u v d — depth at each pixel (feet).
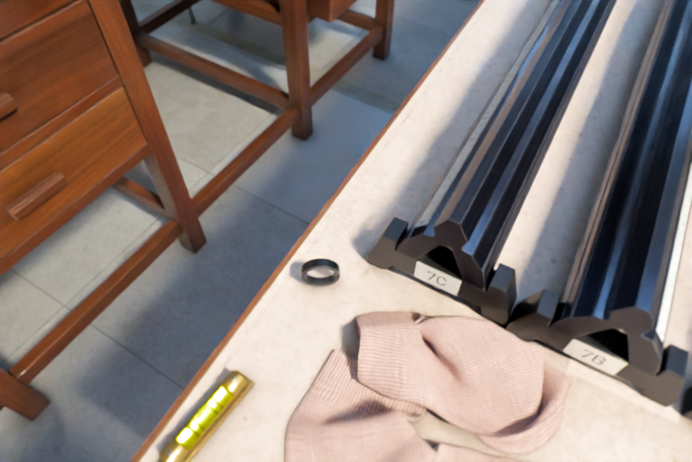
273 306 1.245
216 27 7.117
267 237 4.945
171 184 4.048
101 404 3.945
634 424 1.091
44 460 3.696
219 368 1.148
